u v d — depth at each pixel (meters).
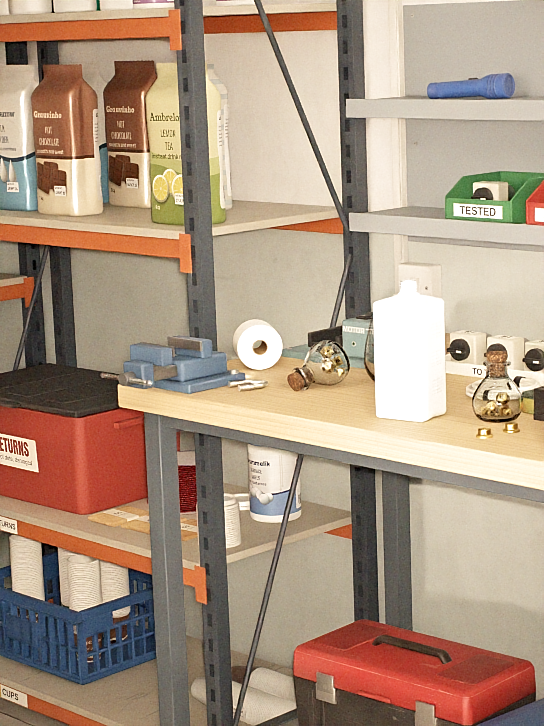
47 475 3.772
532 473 2.433
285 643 3.926
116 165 3.725
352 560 3.735
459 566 3.522
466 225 3.127
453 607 3.551
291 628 3.904
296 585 3.871
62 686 3.842
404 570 3.537
